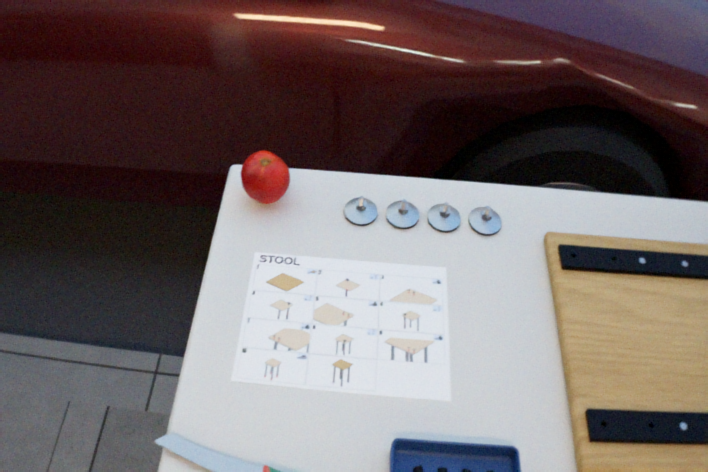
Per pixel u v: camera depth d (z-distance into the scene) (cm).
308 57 135.5
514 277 80.1
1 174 167.6
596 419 64.5
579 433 64.5
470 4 132.0
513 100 135.8
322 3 130.6
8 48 141.8
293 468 65.1
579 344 71.3
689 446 62.5
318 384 71.3
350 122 142.8
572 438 66.0
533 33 131.1
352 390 70.7
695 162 140.4
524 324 75.5
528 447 65.6
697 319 72.7
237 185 91.4
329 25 132.3
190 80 141.0
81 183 166.6
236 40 135.7
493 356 72.9
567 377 69.3
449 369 72.0
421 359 72.9
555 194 89.2
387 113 140.5
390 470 62.6
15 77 145.5
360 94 138.3
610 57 131.4
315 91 139.1
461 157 152.0
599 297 75.4
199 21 134.8
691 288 75.7
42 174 165.4
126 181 163.5
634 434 63.1
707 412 64.1
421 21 130.4
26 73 144.5
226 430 68.0
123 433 150.5
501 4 132.7
